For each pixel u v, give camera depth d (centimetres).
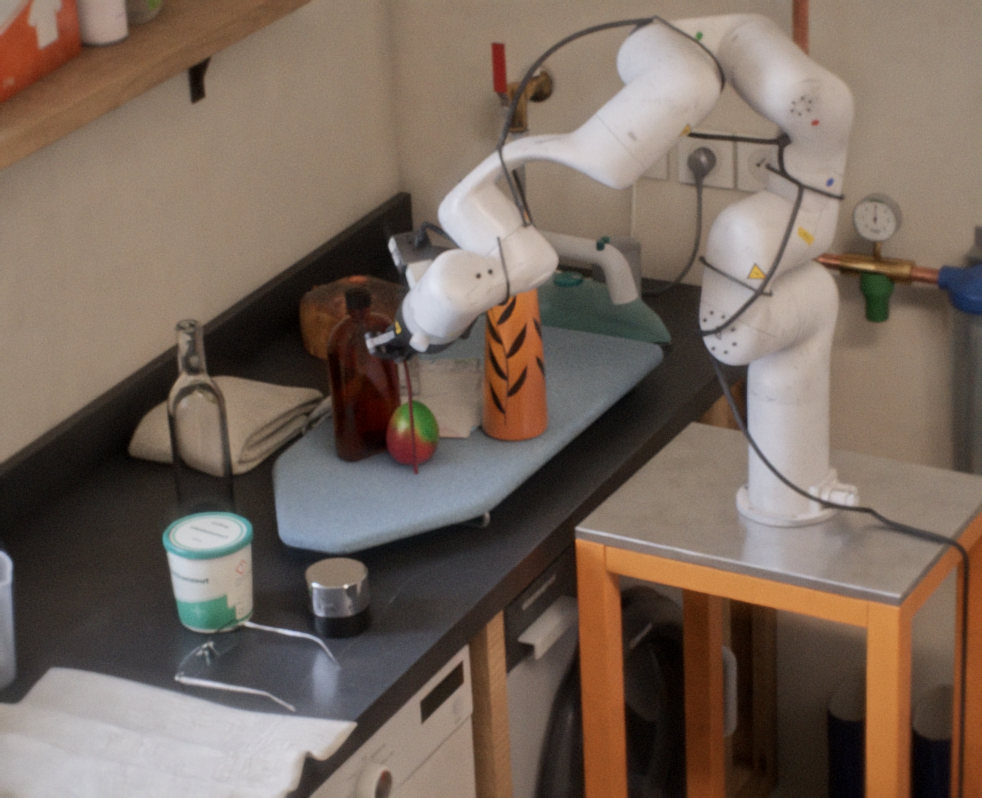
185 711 307.5
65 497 356.2
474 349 378.9
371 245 417.0
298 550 340.4
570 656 365.2
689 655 377.7
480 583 330.8
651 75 310.3
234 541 319.8
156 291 372.2
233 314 386.4
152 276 370.8
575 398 363.3
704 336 328.5
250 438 360.9
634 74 314.1
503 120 412.4
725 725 396.6
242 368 389.5
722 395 383.5
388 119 419.5
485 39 408.2
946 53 376.0
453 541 340.6
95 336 361.4
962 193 383.2
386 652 317.3
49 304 351.5
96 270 359.3
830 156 319.1
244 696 310.1
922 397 398.8
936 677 416.8
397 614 325.1
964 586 335.2
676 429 371.1
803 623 423.9
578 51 401.9
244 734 302.6
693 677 378.9
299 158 398.8
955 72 376.5
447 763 338.2
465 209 313.0
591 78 402.7
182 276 377.1
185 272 377.6
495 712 343.0
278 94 391.1
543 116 409.0
